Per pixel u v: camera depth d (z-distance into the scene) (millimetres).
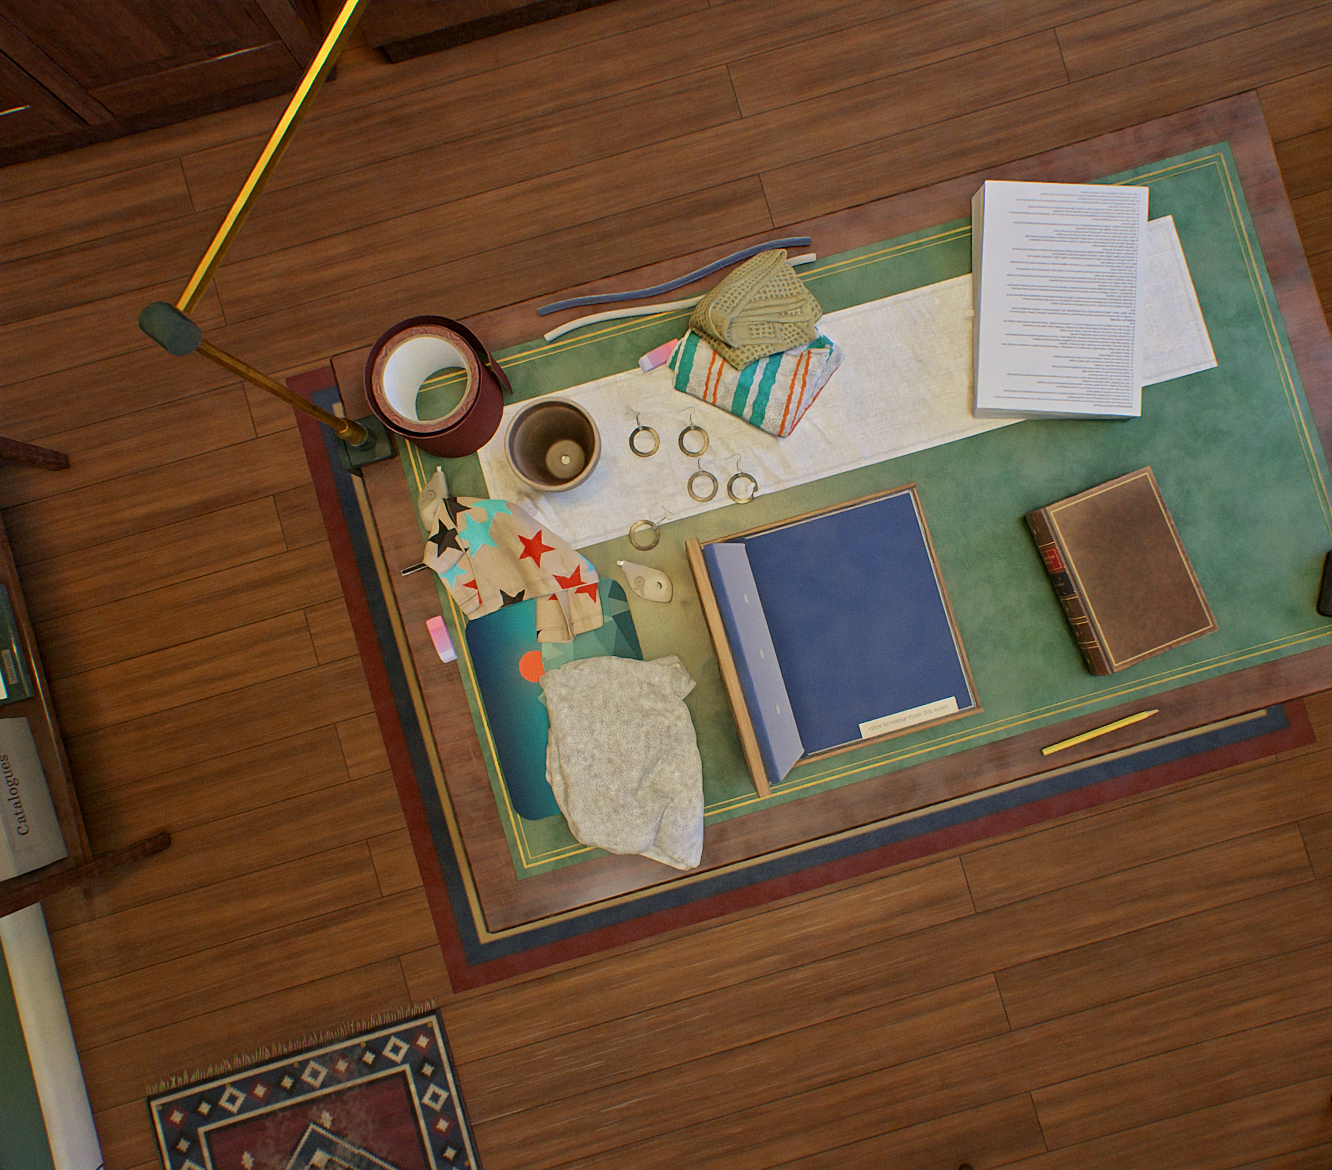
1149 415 981
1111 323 951
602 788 901
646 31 1770
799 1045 1705
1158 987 1711
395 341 880
